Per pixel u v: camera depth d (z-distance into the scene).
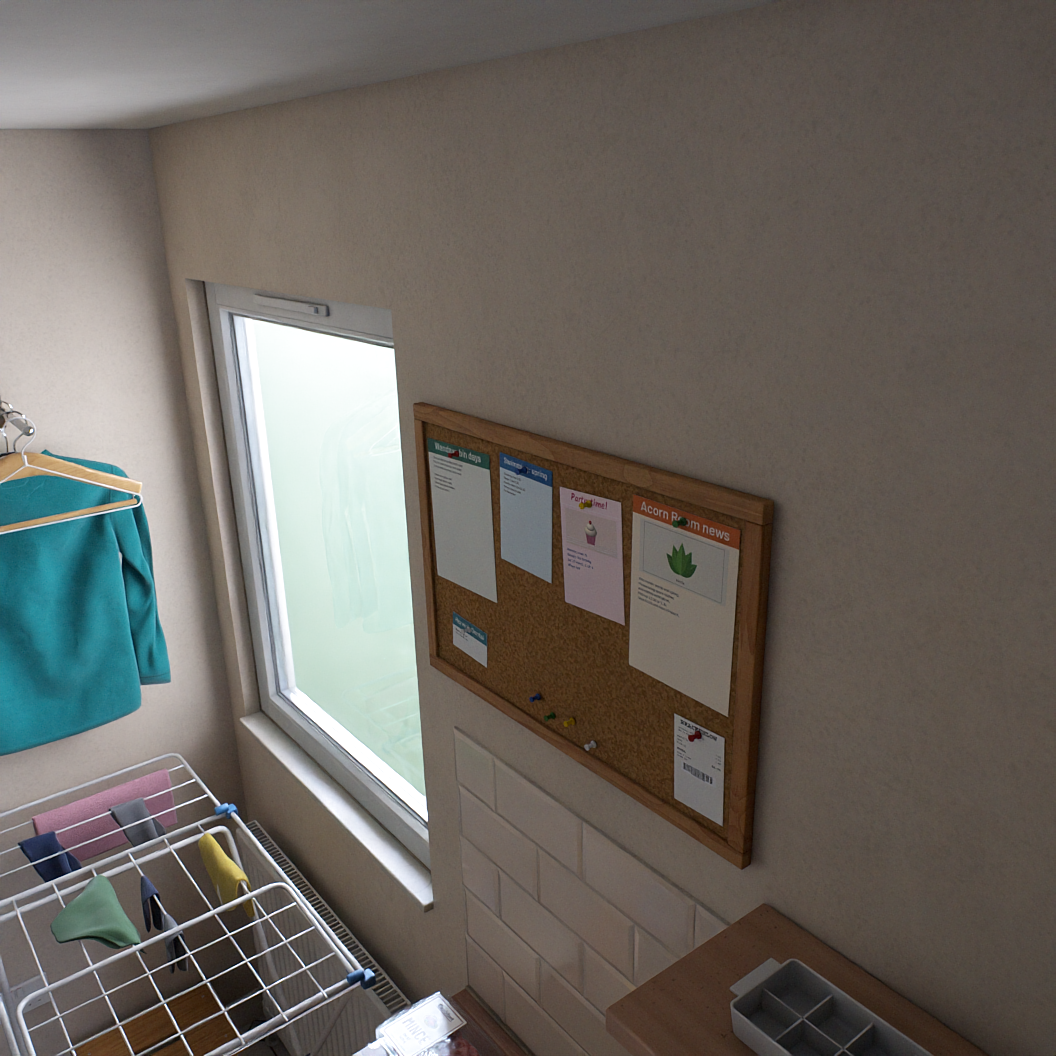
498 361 1.219
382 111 1.299
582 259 1.052
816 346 0.841
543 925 1.440
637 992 0.942
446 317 1.290
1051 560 0.721
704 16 0.852
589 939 1.346
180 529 2.288
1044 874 0.784
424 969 1.865
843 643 0.891
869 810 0.912
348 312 1.587
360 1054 1.584
